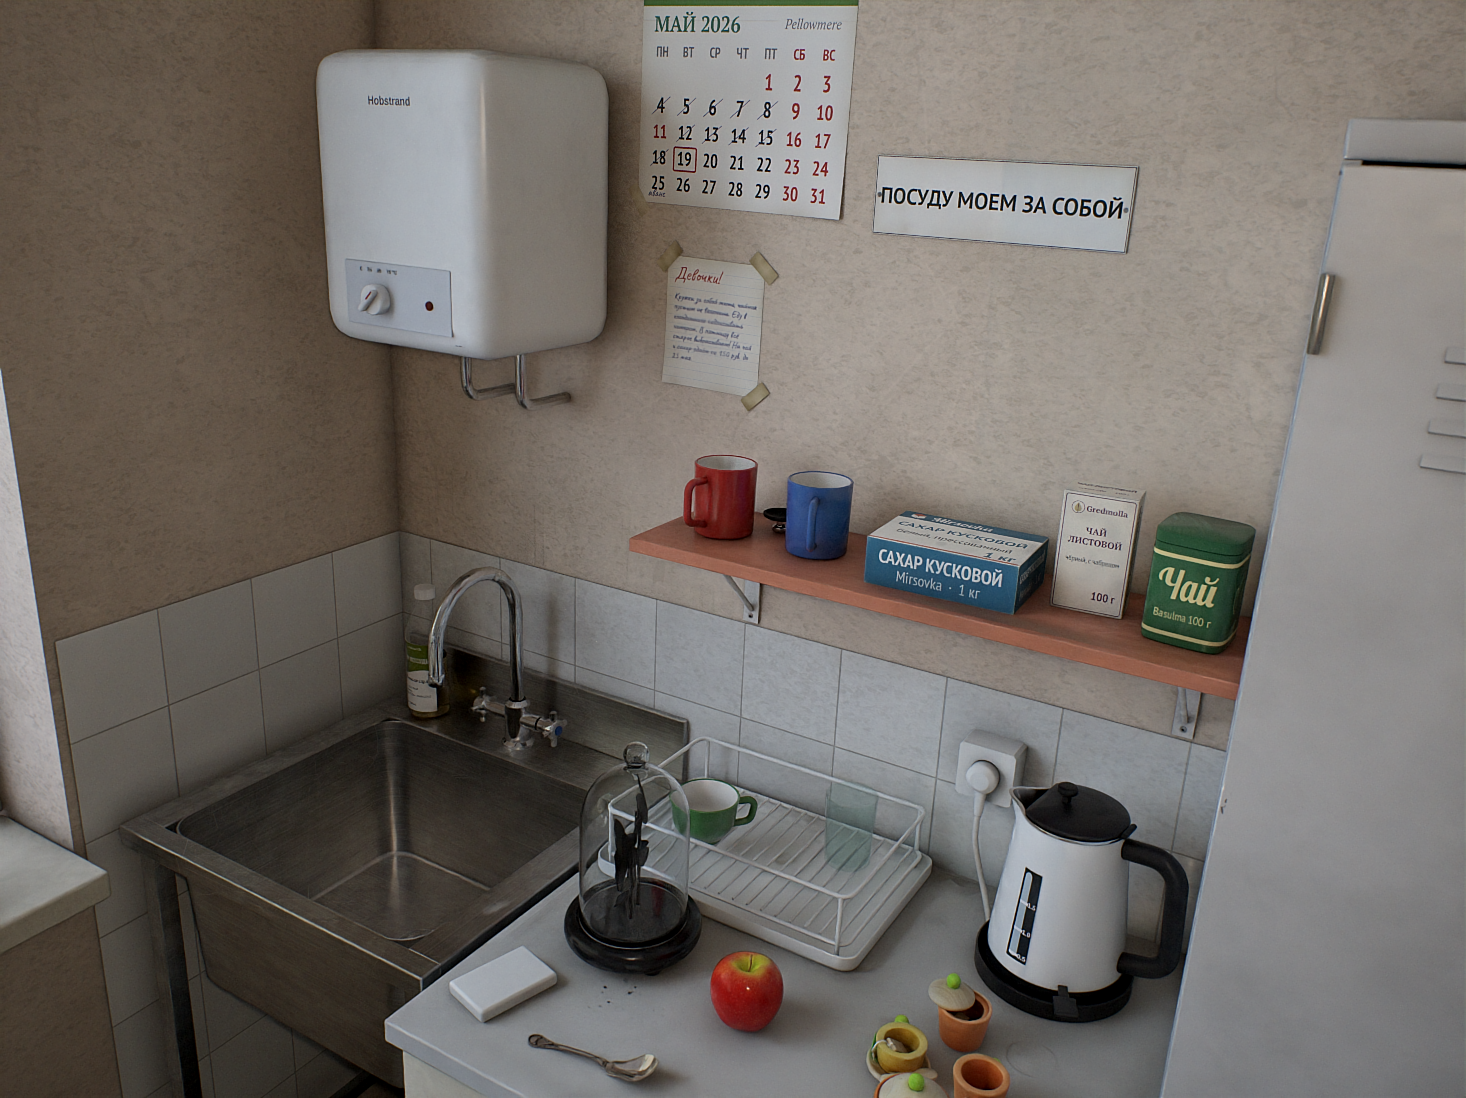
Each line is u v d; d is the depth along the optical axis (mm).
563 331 1543
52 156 1388
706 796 1607
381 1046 1487
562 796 1780
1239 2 1170
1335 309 748
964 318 1394
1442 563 753
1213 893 886
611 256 1629
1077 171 1285
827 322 1486
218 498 1673
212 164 1564
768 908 1490
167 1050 1732
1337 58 1139
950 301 1397
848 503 1420
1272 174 1192
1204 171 1223
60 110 1385
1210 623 1193
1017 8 1277
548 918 1458
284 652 1826
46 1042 1611
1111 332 1311
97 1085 1694
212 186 1570
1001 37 1293
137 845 1598
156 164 1498
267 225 1654
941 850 1590
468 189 1386
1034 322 1352
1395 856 812
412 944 1414
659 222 1576
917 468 1472
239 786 1718
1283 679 821
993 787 1459
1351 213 731
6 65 1326
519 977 1330
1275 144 1184
